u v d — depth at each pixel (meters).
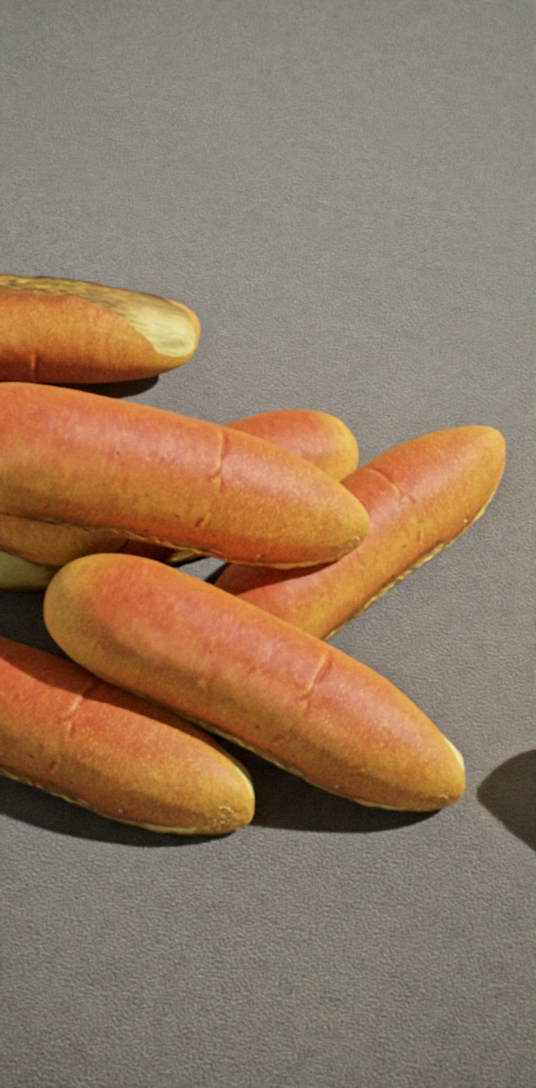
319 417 0.706
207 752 0.605
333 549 0.632
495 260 0.825
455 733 0.651
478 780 0.638
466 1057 0.569
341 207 0.848
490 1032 0.575
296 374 0.773
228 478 0.602
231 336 0.788
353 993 0.583
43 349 0.733
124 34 0.939
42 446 0.578
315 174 0.864
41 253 0.822
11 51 0.927
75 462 0.582
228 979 0.585
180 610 0.593
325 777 0.607
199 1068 0.565
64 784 0.613
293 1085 0.562
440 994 0.583
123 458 0.587
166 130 0.885
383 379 0.772
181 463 0.595
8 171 0.862
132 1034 0.572
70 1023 0.574
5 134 0.881
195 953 0.591
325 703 0.594
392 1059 0.568
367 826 0.625
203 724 0.614
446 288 0.811
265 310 0.799
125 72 0.917
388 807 0.619
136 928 0.597
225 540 0.614
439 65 0.925
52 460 0.580
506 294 0.809
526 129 0.891
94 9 0.954
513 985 0.586
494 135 0.887
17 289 0.734
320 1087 0.562
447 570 0.702
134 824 0.617
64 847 0.617
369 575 0.665
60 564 0.639
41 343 0.732
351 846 0.619
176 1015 0.577
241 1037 0.572
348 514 0.627
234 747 0.645
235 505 0.604
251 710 0.595
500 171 0.868
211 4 0.959
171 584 0.599
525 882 0.611
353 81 0.915
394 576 0.680
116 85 0.909
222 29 0.943
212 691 0.594
